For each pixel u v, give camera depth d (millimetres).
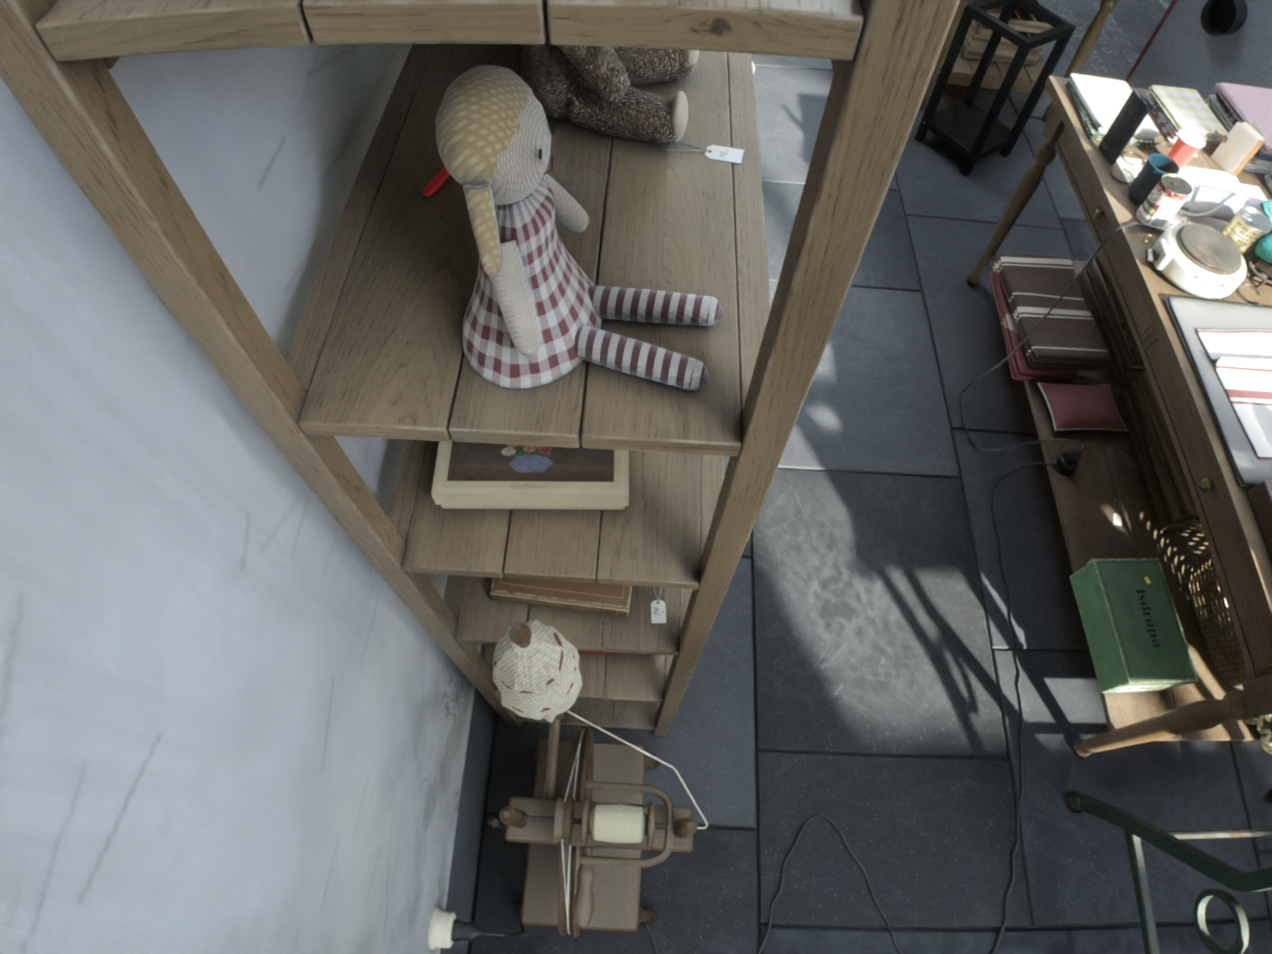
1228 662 1612
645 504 807
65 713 370
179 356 463
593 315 540
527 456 789
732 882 1576
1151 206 1503
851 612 1887
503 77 378
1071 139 1734
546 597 1028
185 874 485
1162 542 1830
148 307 426
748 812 1649
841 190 305
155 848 451
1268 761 1694
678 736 1731
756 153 663
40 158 327
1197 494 1362
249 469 564
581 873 910
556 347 514
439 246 597
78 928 374
